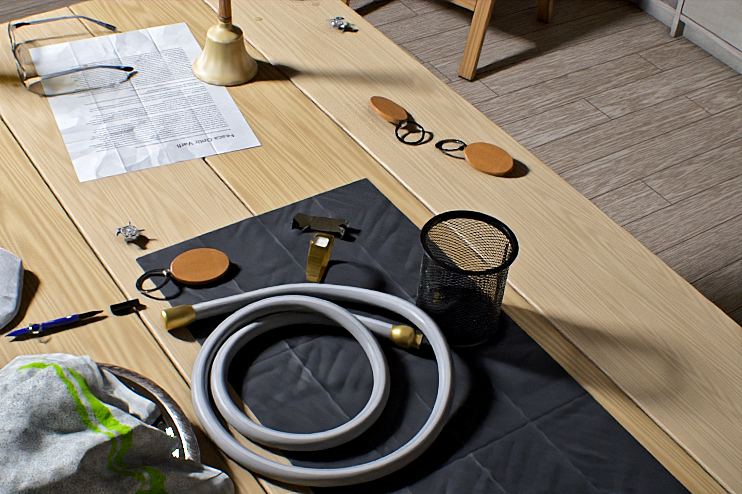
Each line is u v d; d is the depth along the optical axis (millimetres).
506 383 1033
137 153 1256
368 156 1283
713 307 1133
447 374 1002
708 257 2362
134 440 846
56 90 1340
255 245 1151
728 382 1054
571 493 942
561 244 1190
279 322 1056
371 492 928
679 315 1120
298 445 946
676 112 2784
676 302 1135
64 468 794
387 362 1042
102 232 1150
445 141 1314
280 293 1083
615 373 1053
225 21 1347
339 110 1349
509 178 1272
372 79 1407
